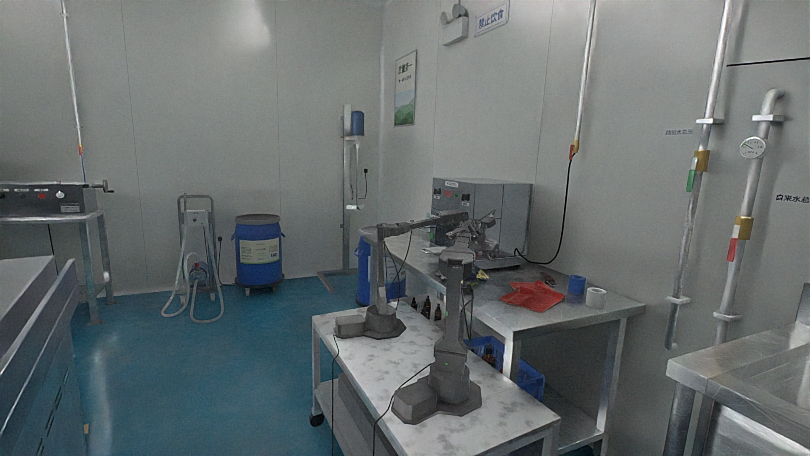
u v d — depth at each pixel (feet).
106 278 10.080
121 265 10.805
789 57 3.620
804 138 3.551
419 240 7.954
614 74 5.239
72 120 9.789
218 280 11.244
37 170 9.690
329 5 11.783
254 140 11.616
